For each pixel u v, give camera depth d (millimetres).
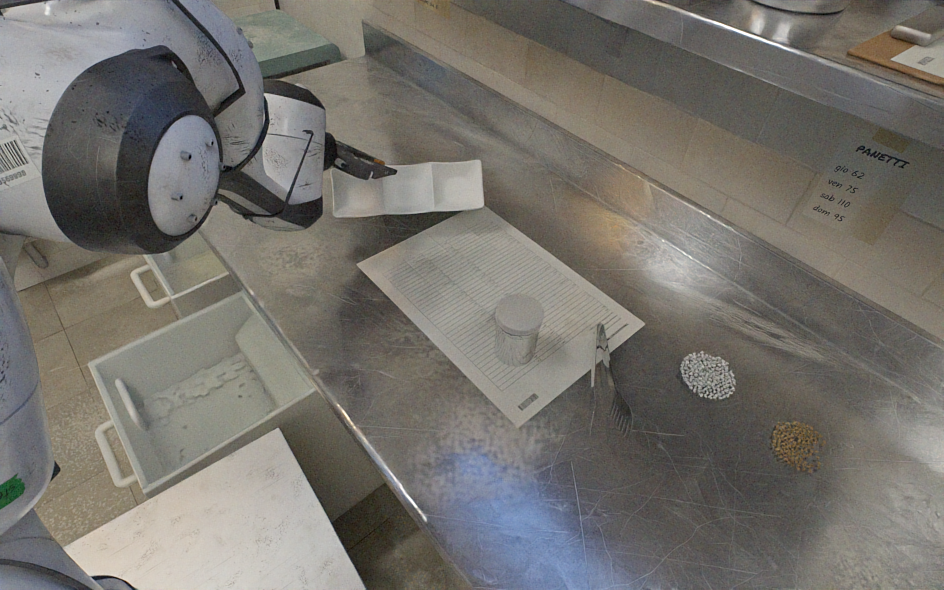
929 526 648
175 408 1111
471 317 848
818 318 840
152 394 1120
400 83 1425
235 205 550
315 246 953
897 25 466
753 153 817
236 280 910
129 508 1456
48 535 378
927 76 417
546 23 1008
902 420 753
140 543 685
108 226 253
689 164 912
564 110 1076
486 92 1206
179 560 673
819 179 761
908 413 761
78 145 234
